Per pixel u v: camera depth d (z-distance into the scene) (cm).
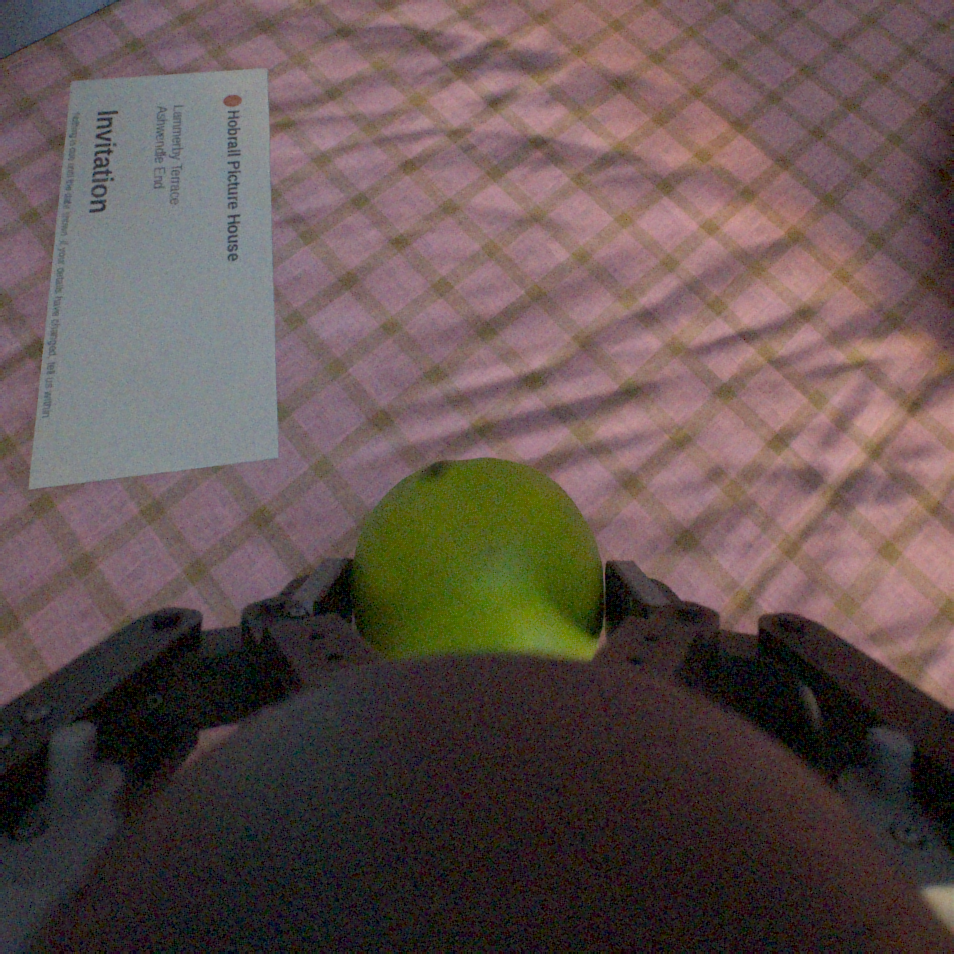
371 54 34.1
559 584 14.7
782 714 11.6
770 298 30.2
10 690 22.8
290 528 25.3
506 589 14.1
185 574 24.5
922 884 6.9
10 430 26.0
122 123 31.4
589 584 15.4
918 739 8.3
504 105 33.4
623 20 36.1
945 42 37.0
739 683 11.9
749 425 27.9
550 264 30.2
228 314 28.2
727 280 30.5
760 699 11.8
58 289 28.1
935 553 26.4
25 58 32.7
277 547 25.0
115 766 8.6
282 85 33.0
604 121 33.4
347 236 30.1
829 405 28.5
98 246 29.0
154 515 25.2
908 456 27.9
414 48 34.4
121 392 26.7
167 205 29.9
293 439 26.6
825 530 26.5
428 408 27.4
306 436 26.6
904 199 32.8
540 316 29.2
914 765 8.2
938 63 36.3
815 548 26.2
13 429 26.0
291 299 28.8
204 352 27.5
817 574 25.8
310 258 29.6
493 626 14.0
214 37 33.9
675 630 10.5
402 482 17.2
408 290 29.3
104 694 9.1
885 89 35.4
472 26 35.2
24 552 24.4
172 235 29.4
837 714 9.8
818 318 30.0
